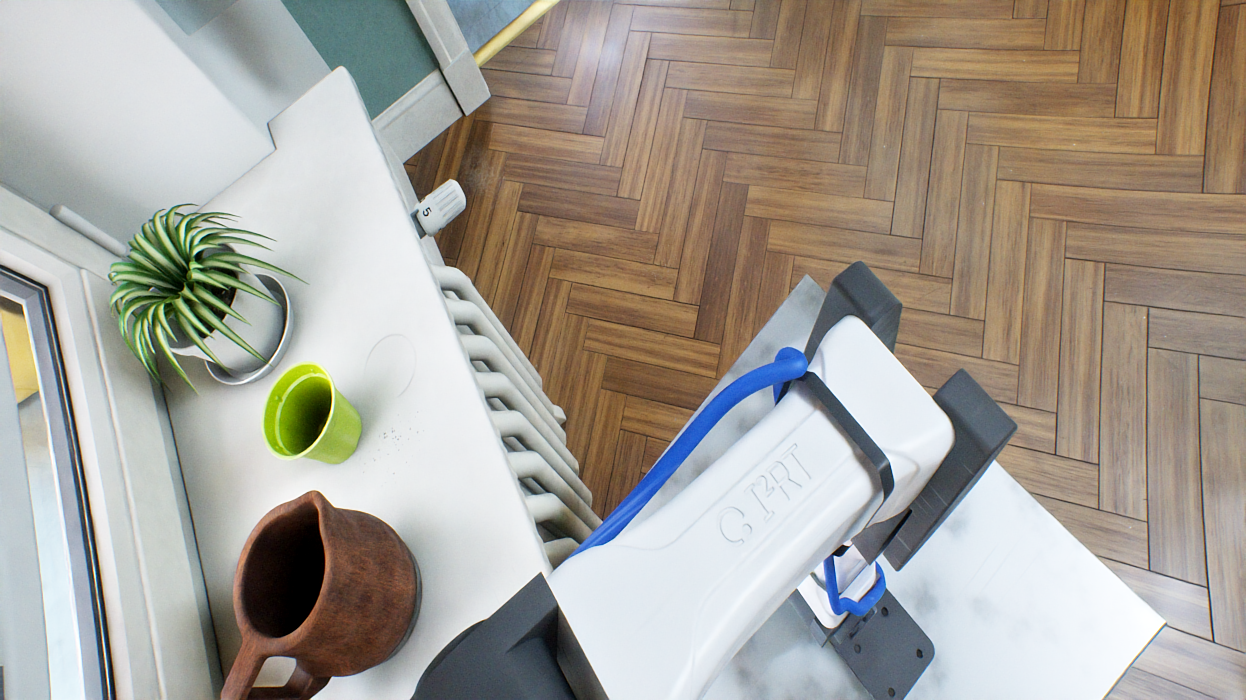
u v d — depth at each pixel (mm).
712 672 268
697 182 1880
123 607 783
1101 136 1672
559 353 1825
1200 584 1394
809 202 1788
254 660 677
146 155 1015
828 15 1937
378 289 982
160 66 952
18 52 884
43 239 922
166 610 805
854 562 471
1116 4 1758
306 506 710
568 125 2032
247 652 680
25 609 305
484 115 2112
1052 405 1527
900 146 1776
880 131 1801
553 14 2164
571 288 1874
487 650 256
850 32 1905
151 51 936
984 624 709
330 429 847
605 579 271
